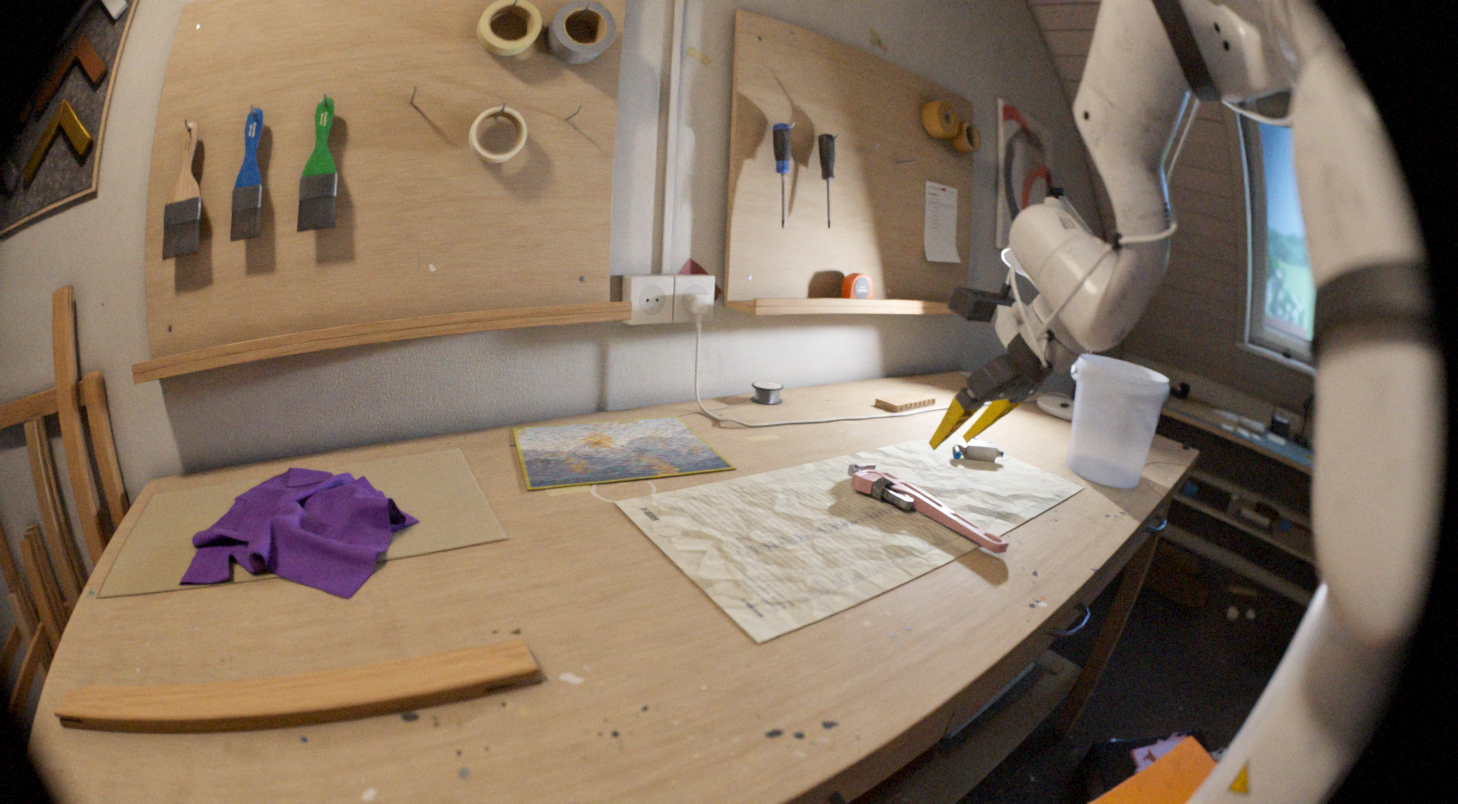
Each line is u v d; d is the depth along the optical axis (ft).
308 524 1.805
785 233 3.730
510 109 2.488
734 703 1.316
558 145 2.799
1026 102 5.042
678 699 1.324
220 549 1.601
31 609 1.302
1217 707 3.837
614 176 3.121
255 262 2.117
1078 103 1.014
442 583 1.702
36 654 1.124
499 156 2.527
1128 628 5.653
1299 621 4.618
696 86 3.182
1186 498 6.171
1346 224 0.221
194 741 0.802
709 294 3.534
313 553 1.657
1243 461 6.352
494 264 2.832
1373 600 0.186
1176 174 4.950
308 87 1.963
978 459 2.943
